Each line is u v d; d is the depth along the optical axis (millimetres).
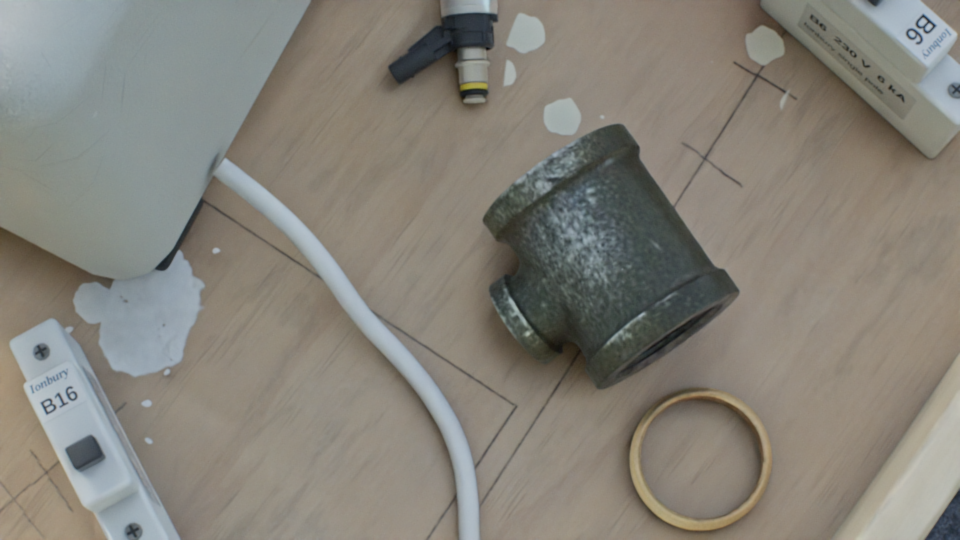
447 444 674
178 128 599
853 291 691
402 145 702
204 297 690
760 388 683
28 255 693
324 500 674
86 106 508
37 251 693
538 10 713
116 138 544
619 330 635
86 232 595
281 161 701
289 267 692
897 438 680
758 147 703
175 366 684
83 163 535
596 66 709
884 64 668
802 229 696
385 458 678
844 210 698
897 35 647
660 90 707
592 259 639
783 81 708
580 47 710
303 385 683
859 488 676
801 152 702
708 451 679
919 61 646
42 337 641
